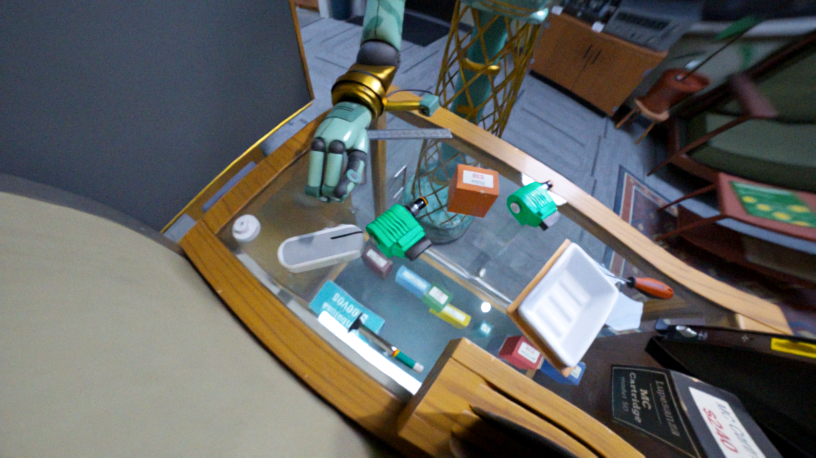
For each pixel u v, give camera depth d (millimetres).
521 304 236
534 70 2101
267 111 361
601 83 1786
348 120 238
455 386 197
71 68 176
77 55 175
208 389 120
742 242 1318
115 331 106
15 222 135
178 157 272
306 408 196
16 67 167
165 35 198
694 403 179
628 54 1523
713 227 1361
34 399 76
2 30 161
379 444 222
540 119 1905
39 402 76
